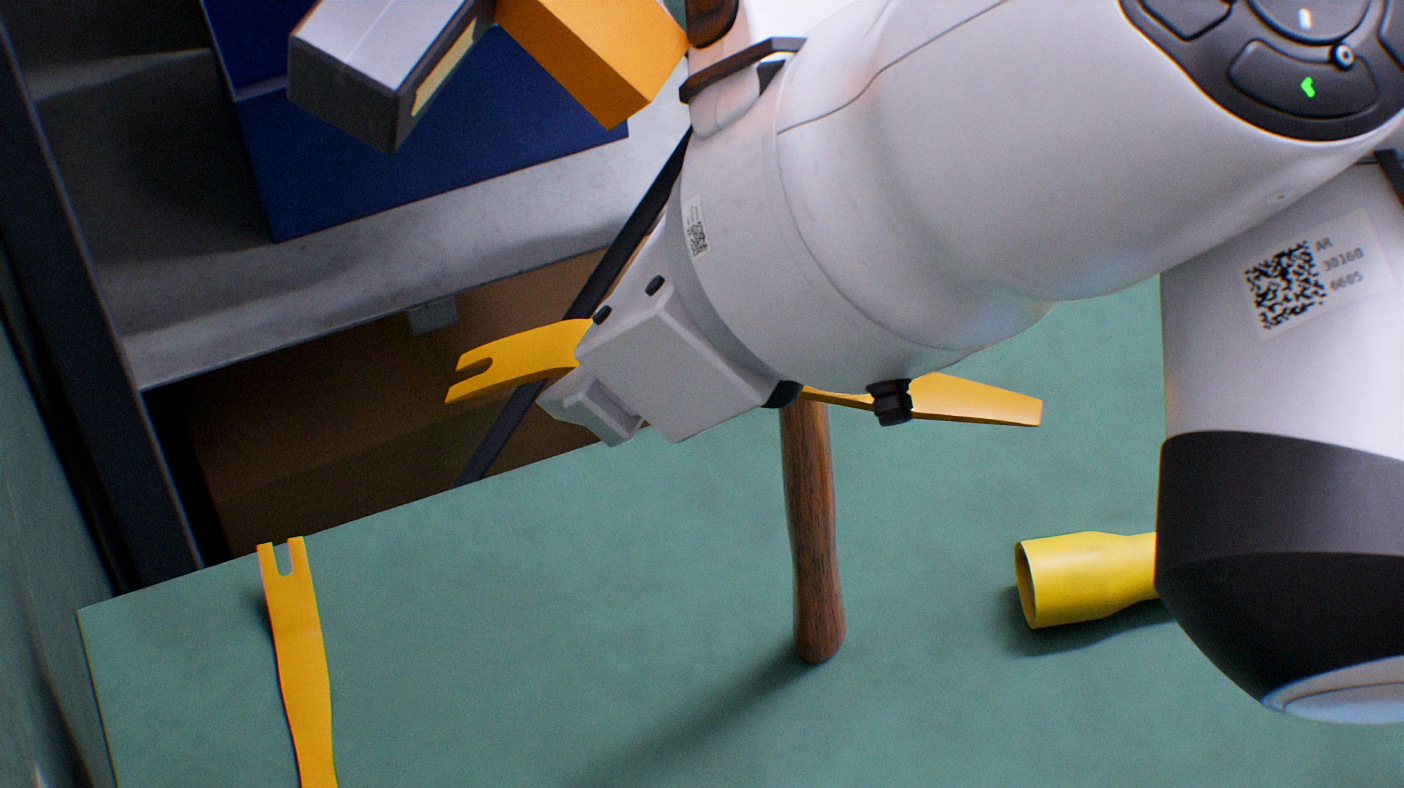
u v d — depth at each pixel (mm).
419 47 617
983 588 1118
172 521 1662
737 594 1126
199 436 1824
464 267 1673
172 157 1757
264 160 1644
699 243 646
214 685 1117
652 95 654
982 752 1067
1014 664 1093
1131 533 1130
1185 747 1061
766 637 1111
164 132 1773
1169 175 534
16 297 1663
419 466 1841
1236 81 519
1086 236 558
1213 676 1082
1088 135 535
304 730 1095
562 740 1086
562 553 1147
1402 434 569
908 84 570
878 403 655
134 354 1647
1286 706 603
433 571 1146
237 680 1118
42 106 1798
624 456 1179
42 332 1512
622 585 1134
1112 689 1081
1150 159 532
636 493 1165
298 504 1820
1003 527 1138
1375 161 588
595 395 721
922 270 599
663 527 1152
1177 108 522
